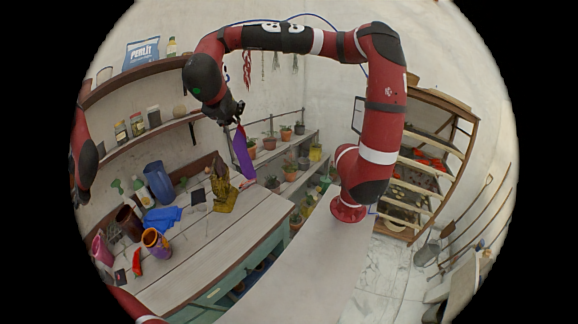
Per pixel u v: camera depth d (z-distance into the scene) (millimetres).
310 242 540
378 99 229
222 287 330
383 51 174
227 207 534
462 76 389
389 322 358
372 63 204
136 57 175
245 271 432
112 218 232
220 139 883
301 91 1494
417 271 707
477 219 363
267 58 950
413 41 598
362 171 326
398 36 153
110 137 235
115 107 222
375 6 583
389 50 168
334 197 771
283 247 737
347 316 551
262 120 1095
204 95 254
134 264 156
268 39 258
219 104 310
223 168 527
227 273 351
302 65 1347
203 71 203
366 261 993
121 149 241
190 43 444
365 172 318
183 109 506
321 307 288
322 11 903
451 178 591
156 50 256
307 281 385
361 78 1111
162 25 224
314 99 1505
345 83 1229
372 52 192
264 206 582
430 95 537
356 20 801
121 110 264
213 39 212
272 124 1231
